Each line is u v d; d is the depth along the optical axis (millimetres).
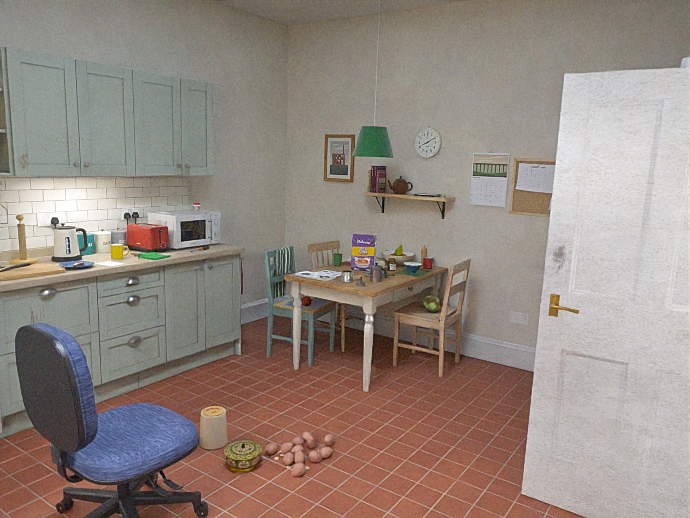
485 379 4220
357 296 3858
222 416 3072
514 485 2833
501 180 4358
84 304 3353
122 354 3621
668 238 2242
